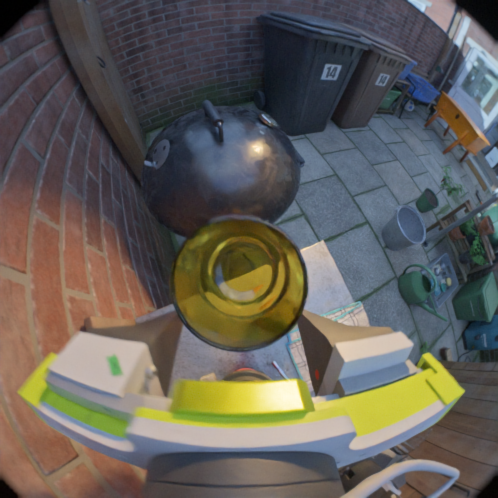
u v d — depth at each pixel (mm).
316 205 1385
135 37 690
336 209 1381
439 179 1579
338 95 1190
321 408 56
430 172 1595
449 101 1260
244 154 429
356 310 361
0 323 90
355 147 1595
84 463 91
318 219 1353
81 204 341
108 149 574
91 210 382
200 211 452
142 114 1402
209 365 348
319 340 92
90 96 376
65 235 265
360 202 1408
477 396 343
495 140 1590
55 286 207
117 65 842
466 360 1004
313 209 1374
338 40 659
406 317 1156
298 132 1553
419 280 1029
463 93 1154
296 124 1444
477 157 1986
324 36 634
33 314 148
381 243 1314
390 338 73
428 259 1286
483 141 1053
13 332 105
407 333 1122
